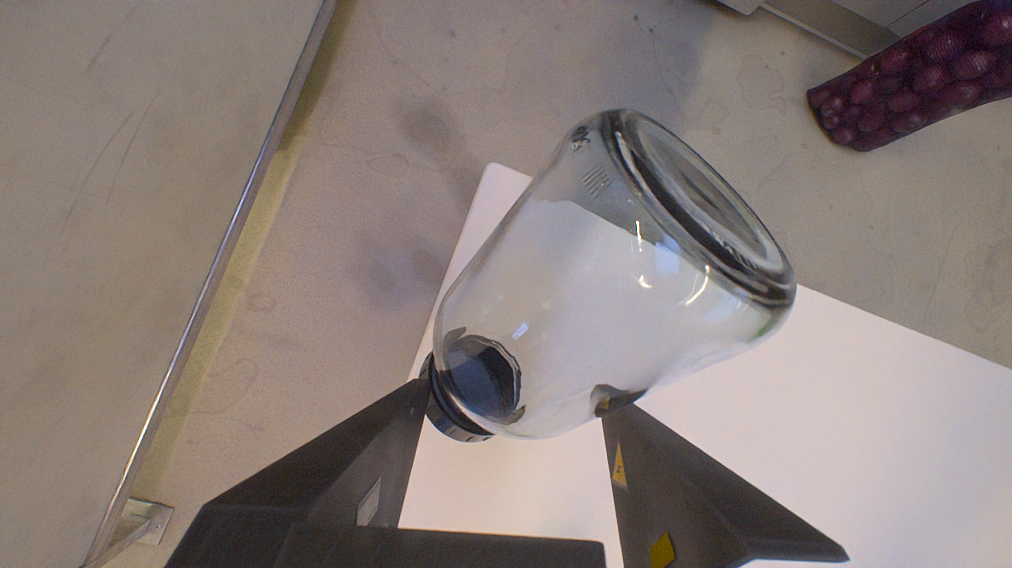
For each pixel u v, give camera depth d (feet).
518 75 3.468
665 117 3.686
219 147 2.239
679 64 3.730
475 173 3.374
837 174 3.974
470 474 0.906
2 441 1.641
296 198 3.132
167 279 2.208
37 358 1.657
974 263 4.213
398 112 3.286
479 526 0.905
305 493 0.227
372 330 3.190
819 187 3.934
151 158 1.843
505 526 0.915
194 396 2.965
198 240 2.339
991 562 1.135
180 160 2.008
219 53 2.012
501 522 0.914
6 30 1.212
